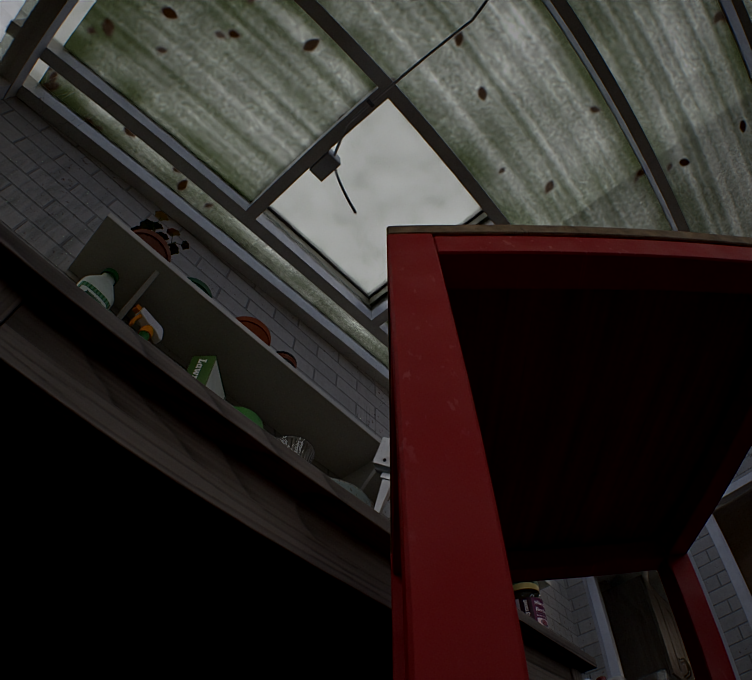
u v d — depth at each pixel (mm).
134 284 1237
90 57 1377
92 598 765
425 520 158
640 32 1383
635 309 369
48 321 433
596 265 317
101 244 1167
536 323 380
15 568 692
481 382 416
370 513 612
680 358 395
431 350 230
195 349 1358
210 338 1336
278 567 673
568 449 462
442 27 1403
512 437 453
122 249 1177
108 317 451
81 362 442
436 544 151
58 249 1210
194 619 785
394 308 260
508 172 1746
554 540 552
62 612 714
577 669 911
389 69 1493
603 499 508
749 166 1696
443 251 317
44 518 631
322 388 1883
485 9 1362
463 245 324
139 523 624
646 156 1609
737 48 1379
